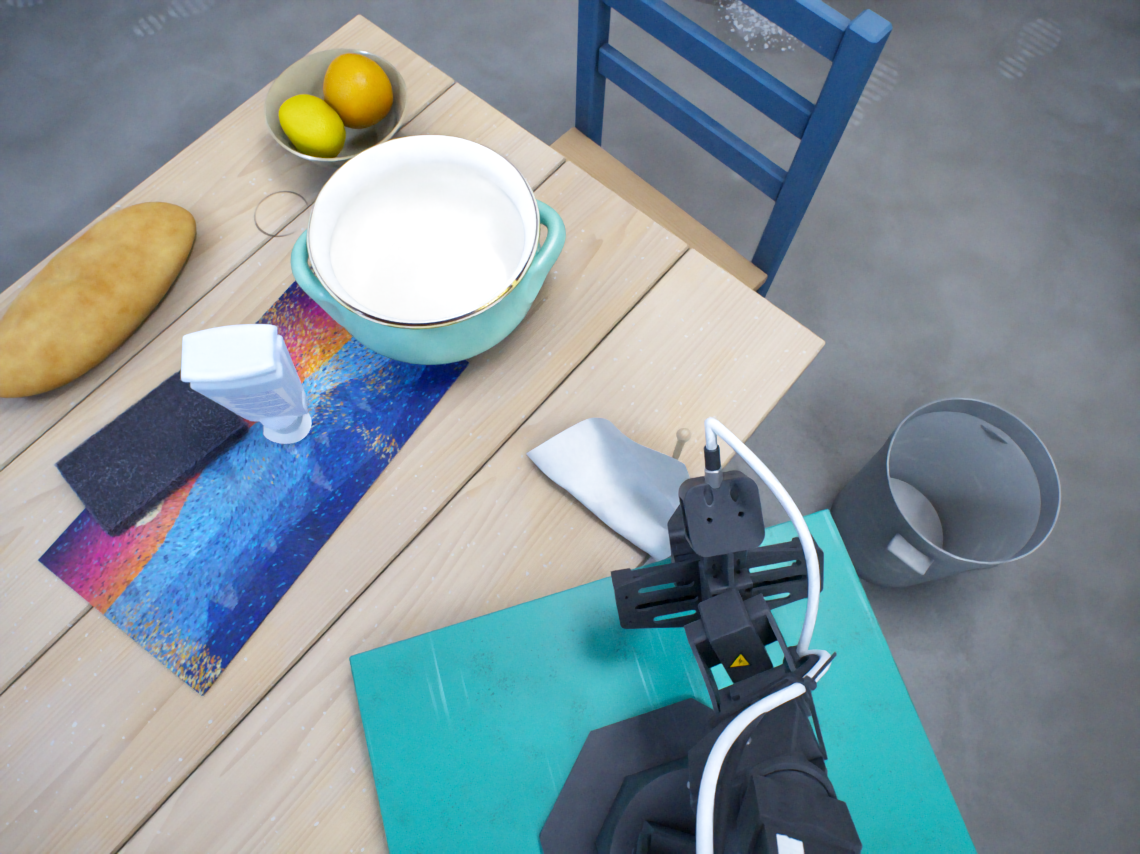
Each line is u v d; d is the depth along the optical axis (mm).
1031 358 1621
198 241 833
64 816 636
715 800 387
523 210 729
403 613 696
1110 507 1508
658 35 993
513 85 1873
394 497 734
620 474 730
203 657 679
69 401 767
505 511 730
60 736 658
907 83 1883
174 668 676
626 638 654
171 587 700
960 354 1624
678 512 628
